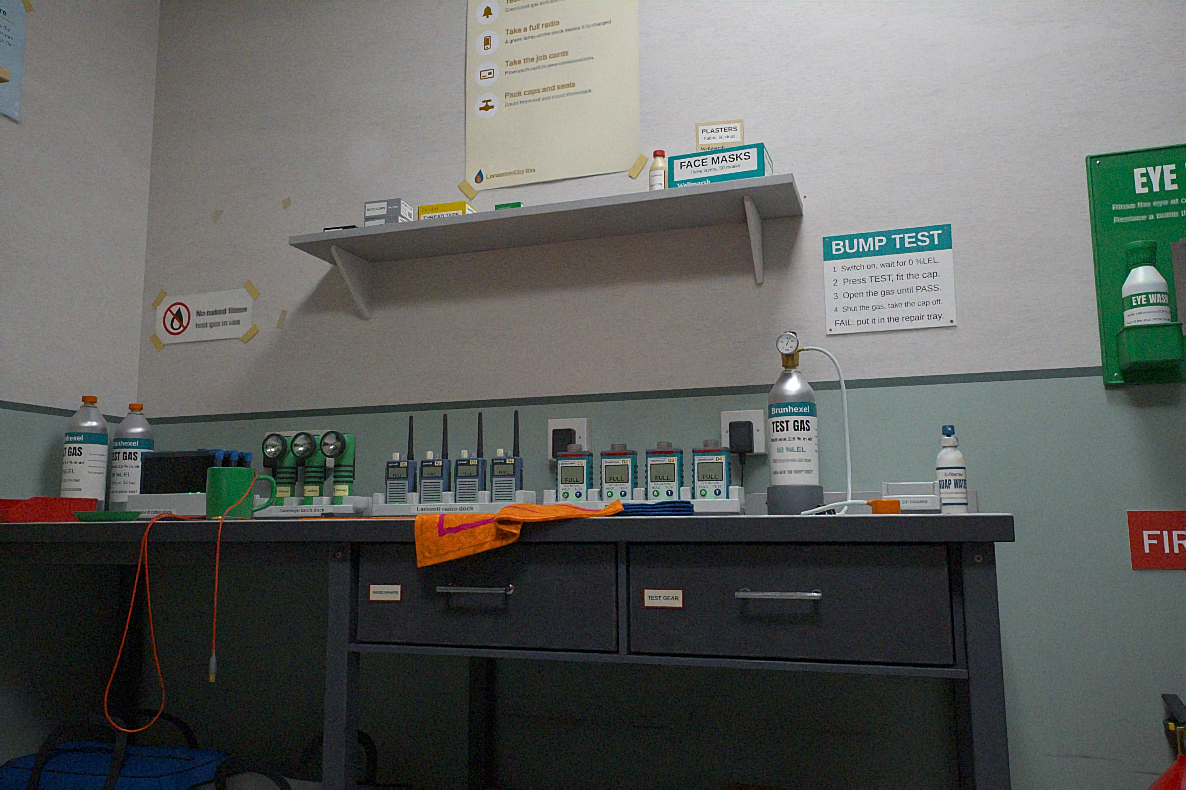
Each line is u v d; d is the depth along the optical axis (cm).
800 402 168.3
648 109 201.2
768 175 180.5
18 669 202.9
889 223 181.4
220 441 227.4
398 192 219.6
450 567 140.4
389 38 226.0
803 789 159.0
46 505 178.8
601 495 174.3
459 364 208.5
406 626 141.5
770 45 194.0
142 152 243.7
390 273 217.5
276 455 196.4
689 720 181.9
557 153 206.8
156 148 246.2
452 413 207.5
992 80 178.5
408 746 200.8
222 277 233.6
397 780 200.6
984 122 178.0
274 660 214.5
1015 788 162.2
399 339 214.4
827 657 121.1
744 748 177.8
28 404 208.3
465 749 196.4
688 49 199.9
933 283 177.0
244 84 239.1
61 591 214.0
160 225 242.4
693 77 198.7
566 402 198.8
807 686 175.5
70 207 221.5
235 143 237.6
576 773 187.9
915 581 118.8
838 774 171.8
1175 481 160.1
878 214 182.3
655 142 199.7
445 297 211.8
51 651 210.8
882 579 120.1
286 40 236.4
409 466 188.4
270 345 226.1
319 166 228.1
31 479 208.1
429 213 201.9
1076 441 165.9
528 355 203.2
